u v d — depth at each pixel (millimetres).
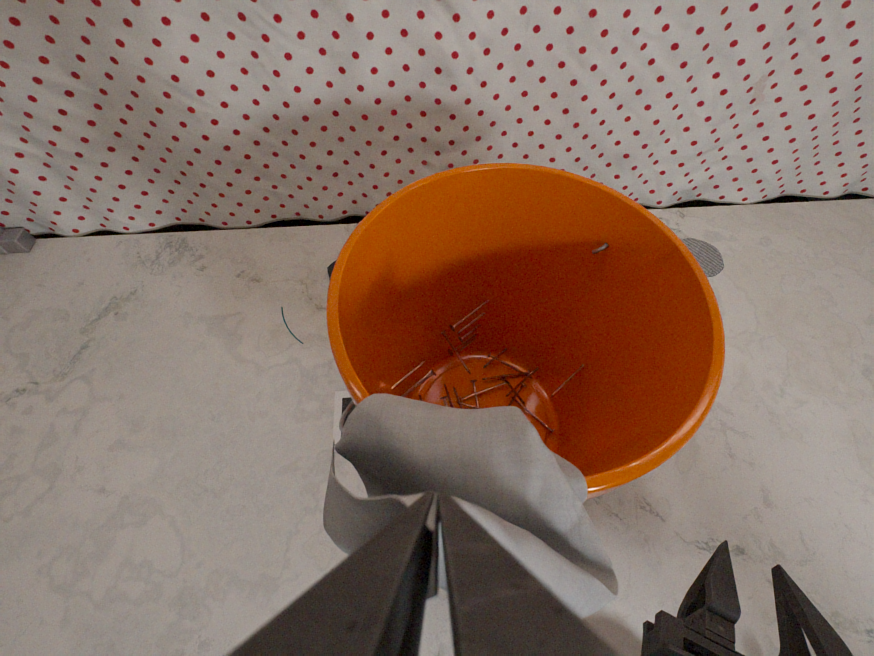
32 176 573
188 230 1072
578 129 577
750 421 522
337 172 621
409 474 233
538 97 546
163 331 576
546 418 516
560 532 202
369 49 475
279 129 553
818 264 659
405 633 72
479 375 543
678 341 303
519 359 548
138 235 667
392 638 58
